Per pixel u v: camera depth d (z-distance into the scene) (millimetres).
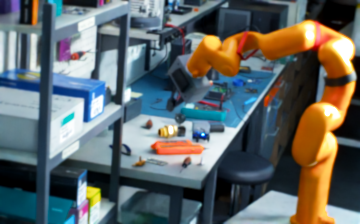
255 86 3852
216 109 3250
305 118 2470
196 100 2767
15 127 2010
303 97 6963
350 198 5074
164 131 2943
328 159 2572
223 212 4699
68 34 1996
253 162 3646
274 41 2533
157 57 4212
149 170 2620
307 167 2589
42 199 2000
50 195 2278
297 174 5439
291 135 6308
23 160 1990
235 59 2622
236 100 3568
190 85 2714
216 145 2931
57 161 2047
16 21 1964
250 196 4817
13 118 2005
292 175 5412
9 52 2512
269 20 4597
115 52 3532
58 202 2210
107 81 3484
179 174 2607
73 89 2293
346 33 5953
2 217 2169
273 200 2832
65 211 2188
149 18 2812
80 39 3041
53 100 2170
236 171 3527
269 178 3585
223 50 2653
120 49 2468
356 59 7692
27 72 2426
